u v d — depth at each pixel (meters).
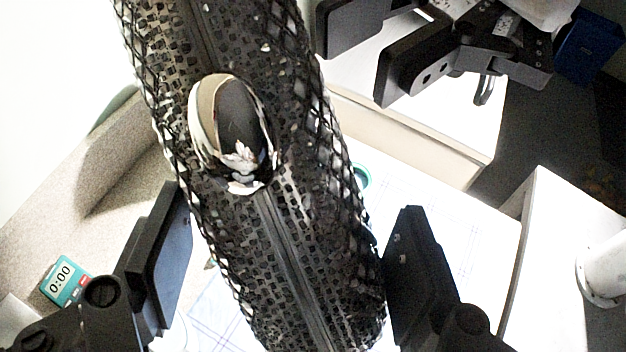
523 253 0.541
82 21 0.352
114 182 0.516
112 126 0.461
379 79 0.140
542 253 0.535
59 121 0.390
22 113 0.331
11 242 0.359
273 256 0.099
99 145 0.453
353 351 0.114
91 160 0.450
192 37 0.084
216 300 0.438
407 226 0.109
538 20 0.134
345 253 0.104
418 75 0.134
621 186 1.832
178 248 0.106
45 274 0.425
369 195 0.547
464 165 0.642
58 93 0.370
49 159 0.398
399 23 0.815
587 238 0.558
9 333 0.361
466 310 0.087
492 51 0.140
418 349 0.092
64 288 0.401
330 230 0.100
